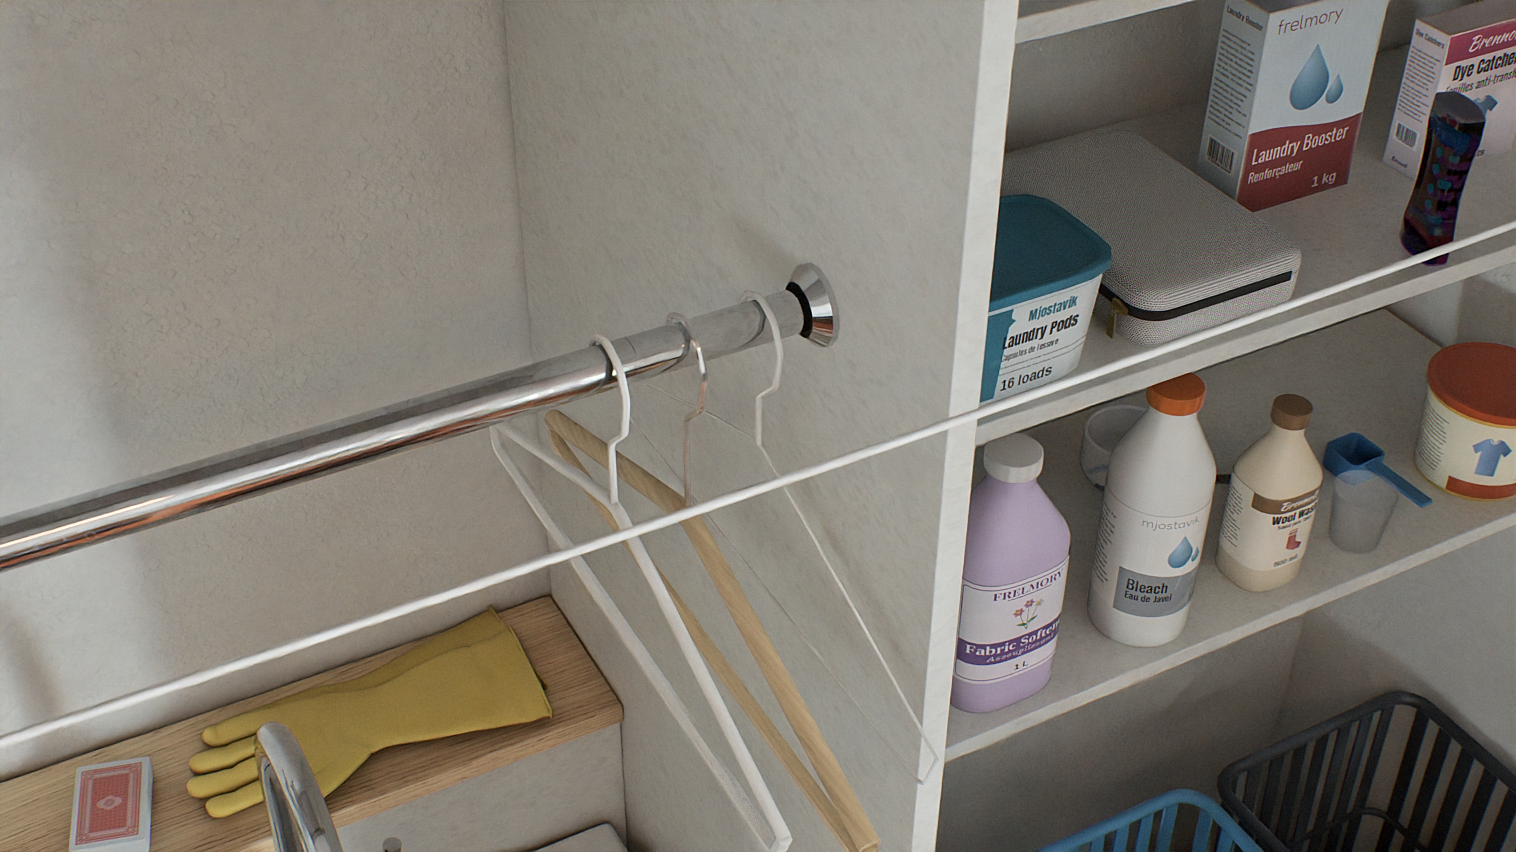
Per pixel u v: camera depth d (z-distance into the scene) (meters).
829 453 1.045
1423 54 1.567
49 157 1.242
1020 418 1.344
